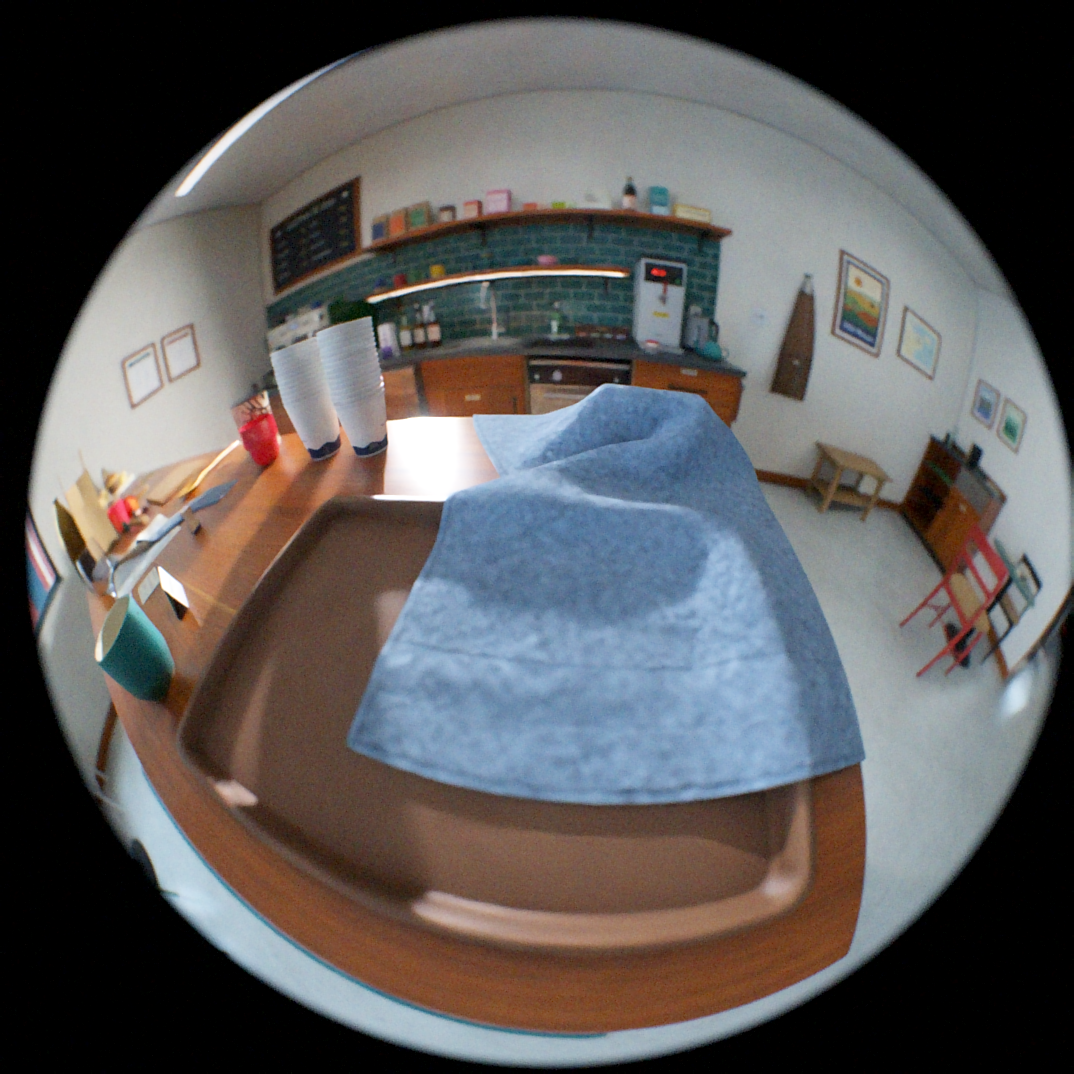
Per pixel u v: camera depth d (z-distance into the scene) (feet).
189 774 0.269
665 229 3.839
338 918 0.181
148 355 1.920
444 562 0.831
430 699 0.549
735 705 0.490
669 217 3.241
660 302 4.195
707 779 0.414
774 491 6.796
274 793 0.341
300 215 3.250
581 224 4.054
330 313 4.117
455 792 0.428
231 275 3.252
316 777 0.399
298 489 1.214
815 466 6.304
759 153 1.828
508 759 0.472
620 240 4.187
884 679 2.910
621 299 5.038
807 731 0.394
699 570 0.768
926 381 3.640
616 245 4.274
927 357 3.189
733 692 0.509
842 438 5.753
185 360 3.137
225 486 1.318
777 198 2.561
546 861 0.341
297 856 0.226
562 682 0.582
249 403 1.375
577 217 3.721
